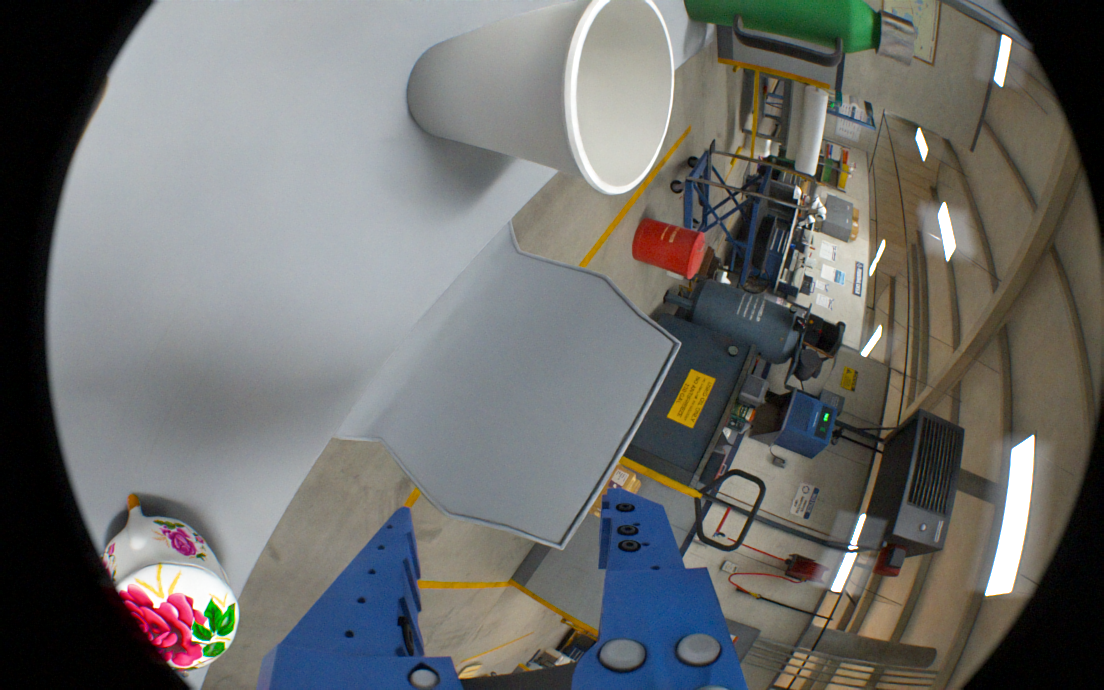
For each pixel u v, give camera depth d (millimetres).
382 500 1243
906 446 2173
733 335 3189
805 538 2416
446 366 590
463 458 517
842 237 5610
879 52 271
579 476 504
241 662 589
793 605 2136
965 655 911
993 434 2382
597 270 2113
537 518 465
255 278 130
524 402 562
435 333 599
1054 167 1102
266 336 143
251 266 126
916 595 2456
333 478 1013
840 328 2961
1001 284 2452
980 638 874
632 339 578
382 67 142
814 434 2576
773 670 1789
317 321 168
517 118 128
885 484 2261
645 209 2387
